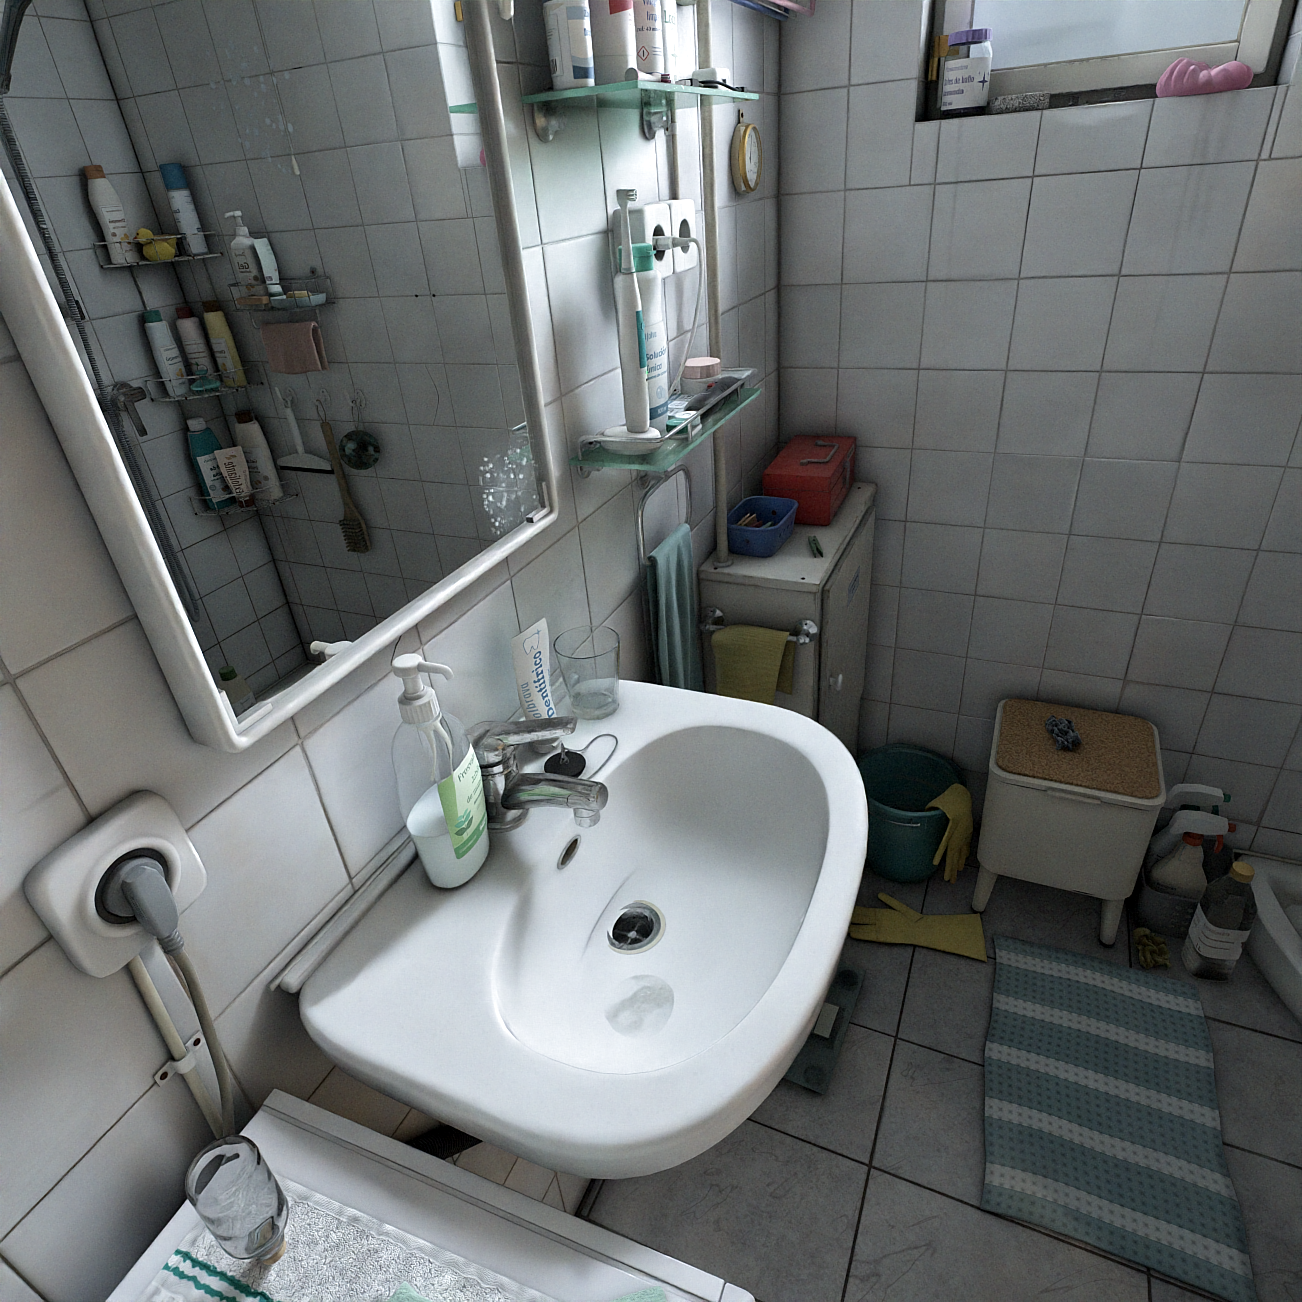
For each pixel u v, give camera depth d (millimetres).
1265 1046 1462
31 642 448
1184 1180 1279
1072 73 1305
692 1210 1305
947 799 1715
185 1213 546
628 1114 540
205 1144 608
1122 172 1271
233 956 607
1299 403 1322
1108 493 1503
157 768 528
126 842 499
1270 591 1474
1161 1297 1161
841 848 732
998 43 1333
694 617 1280
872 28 1310
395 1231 523
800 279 1539
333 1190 552
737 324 1386
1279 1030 1485
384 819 740
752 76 1284
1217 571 1493
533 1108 548
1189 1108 1370
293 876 649
